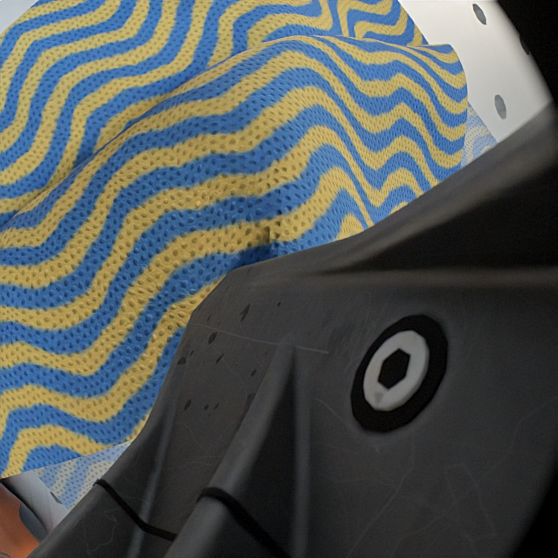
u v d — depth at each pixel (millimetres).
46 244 96
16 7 114
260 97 78
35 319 97
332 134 84
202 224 78
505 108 125
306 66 84
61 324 94
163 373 77
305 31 98
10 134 117
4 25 115
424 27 117
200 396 50
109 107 111
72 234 93
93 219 91
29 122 116
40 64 114
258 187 72
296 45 85
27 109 115
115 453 132
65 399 93
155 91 108
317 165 76
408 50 102
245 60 83
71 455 93
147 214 86
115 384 85
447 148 110
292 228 68
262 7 99
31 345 98
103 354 88
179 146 83
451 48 102
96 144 112
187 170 81
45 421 97
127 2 111
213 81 83
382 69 95
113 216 89
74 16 113
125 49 111
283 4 99
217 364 51
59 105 114
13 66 115
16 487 148
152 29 109
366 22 114
